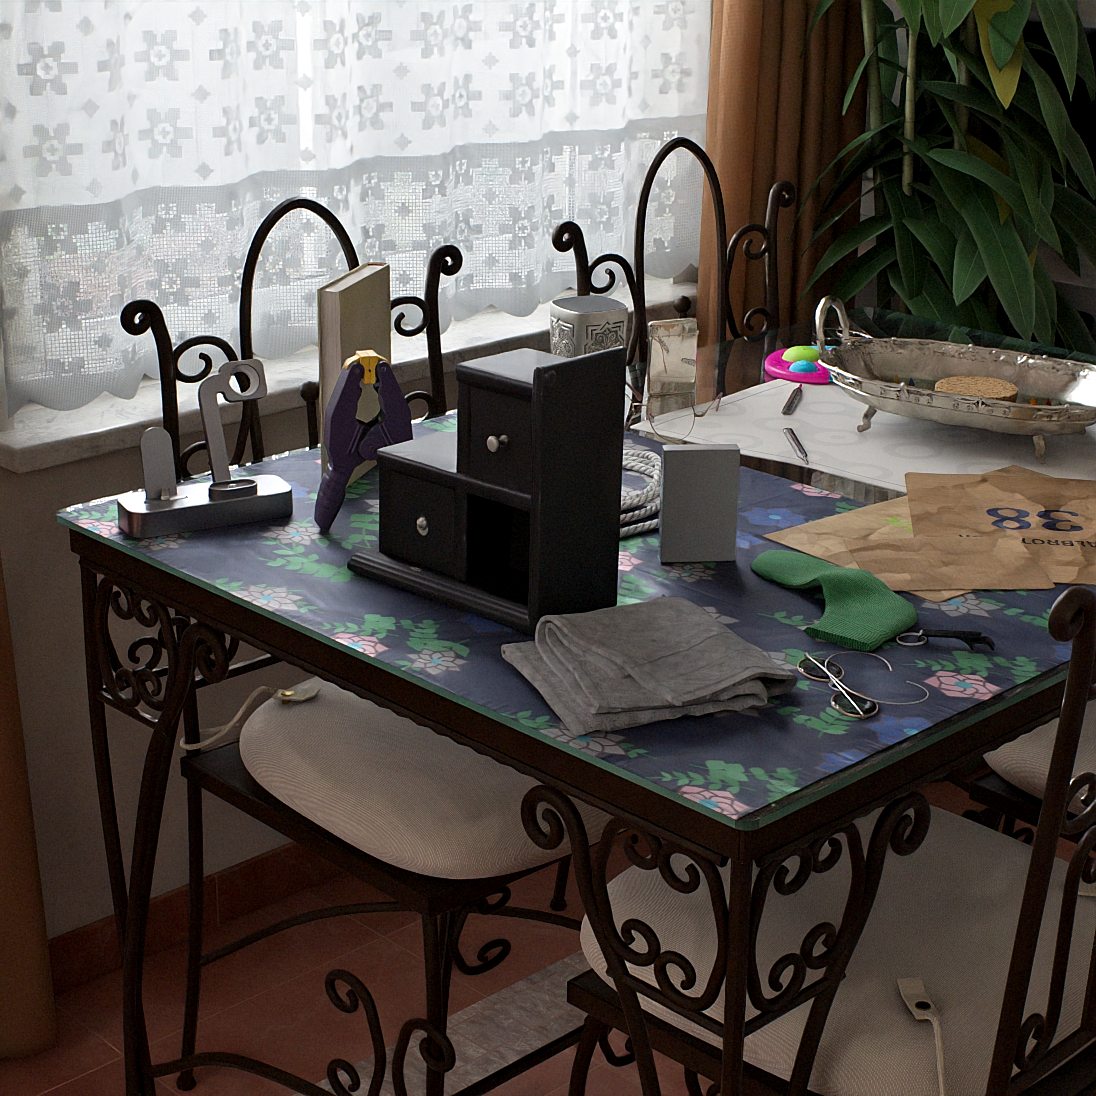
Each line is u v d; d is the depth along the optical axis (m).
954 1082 1.640
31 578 2.464
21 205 2.412
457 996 2.641
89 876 2.636
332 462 2.003
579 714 1.611
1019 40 2.770
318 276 2.590
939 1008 1.680
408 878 2.027
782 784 1.527
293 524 2.044
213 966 2.701
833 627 1.789
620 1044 2.545
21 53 2.364
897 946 1.758
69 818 2.591
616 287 2.952
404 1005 2.621
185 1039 2.422
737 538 2.020
